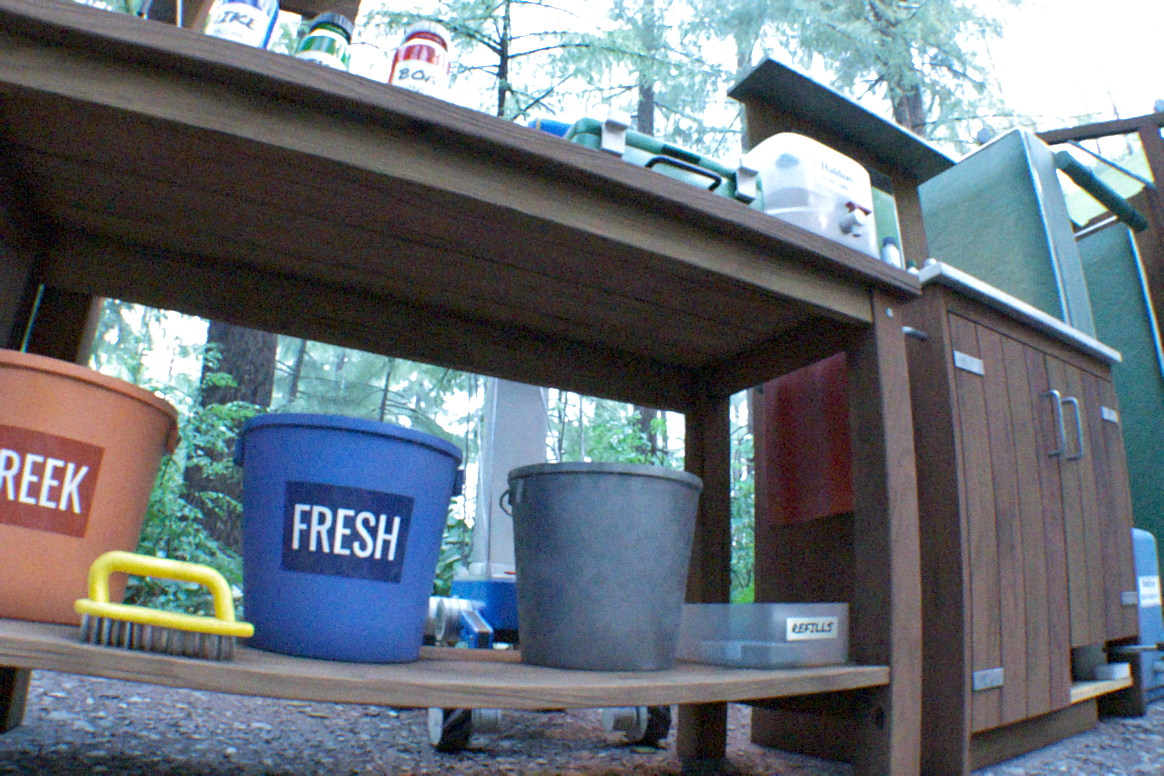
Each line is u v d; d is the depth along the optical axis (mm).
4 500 563
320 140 701
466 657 927
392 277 1109
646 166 923
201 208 906
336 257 1047
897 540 942
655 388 1411
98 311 1049
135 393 672
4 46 555
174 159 792
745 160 985
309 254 1038
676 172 951
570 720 1604
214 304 1049
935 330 1168
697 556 1325
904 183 2135
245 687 534
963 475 1081
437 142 768
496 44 7171
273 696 543
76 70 586
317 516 720
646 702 706
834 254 1000
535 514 920
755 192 992
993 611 1039
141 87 617
